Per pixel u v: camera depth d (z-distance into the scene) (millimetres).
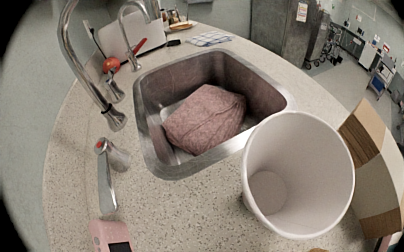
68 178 139
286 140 117
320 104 242
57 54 163
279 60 351
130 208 160
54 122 155
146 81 370
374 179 76
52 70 150
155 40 435
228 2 1227
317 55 1705
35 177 68
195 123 366
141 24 359
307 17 1023
